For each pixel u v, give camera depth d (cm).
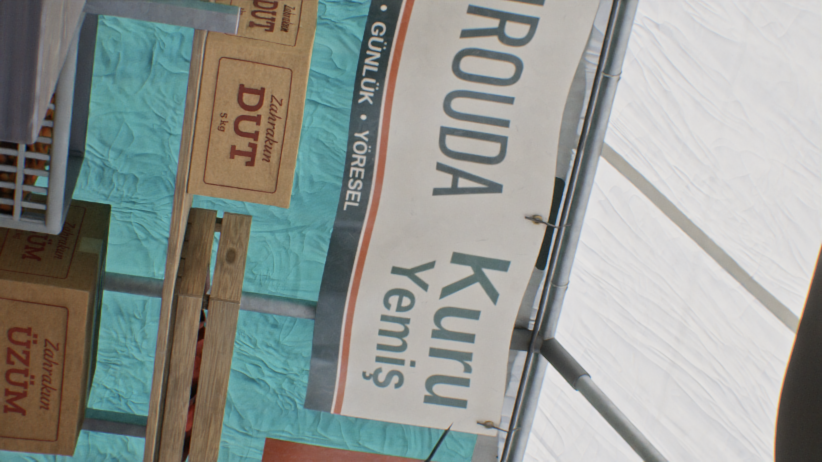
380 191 396.7
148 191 405.1
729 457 374.2
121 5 303.3
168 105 396.6
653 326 389.8
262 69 317.7
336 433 438.2
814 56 330.0
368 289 407.3
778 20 337.4
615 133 391.8
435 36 377.8
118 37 388.7
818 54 328.9
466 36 377.2
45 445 357.1
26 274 338.9
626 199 391.8
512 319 411.0
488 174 394.7
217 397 349.7
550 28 375.8
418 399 423.6
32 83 41.8
